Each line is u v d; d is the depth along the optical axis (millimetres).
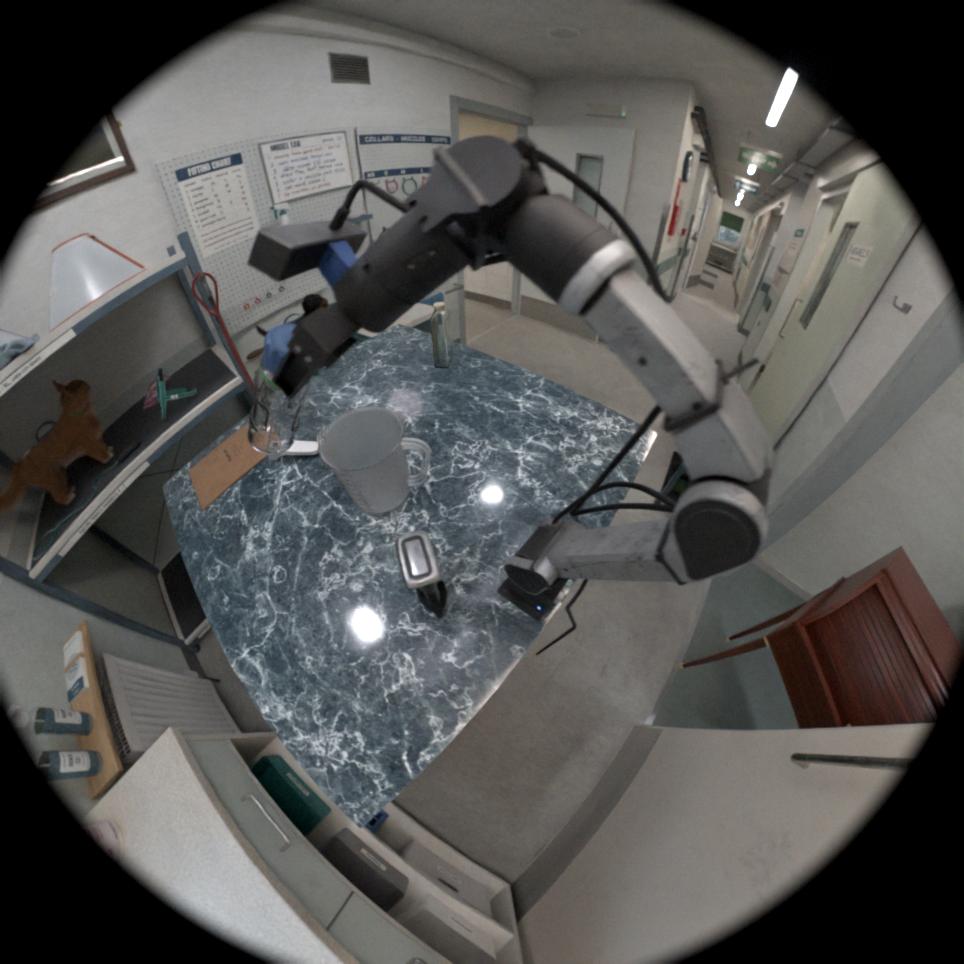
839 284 698
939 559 473
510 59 950
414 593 519
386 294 185
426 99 1007
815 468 764
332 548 571
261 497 646
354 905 259
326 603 504
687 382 137
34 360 285
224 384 856
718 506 141
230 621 466
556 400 826
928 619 257
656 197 1574
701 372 132
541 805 826
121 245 537
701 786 428
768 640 651
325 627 477
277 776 607
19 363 255
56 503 552
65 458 514
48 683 291
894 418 433
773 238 2343
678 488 1695
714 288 5122
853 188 516
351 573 540
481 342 2810
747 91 621
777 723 839
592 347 2786
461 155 120
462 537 585
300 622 479
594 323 155
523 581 403
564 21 523
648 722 997
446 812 818
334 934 178
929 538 501
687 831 344
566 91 1233
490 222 145
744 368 123
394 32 591
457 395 842
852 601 417
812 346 935
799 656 524
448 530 594
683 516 163
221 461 718
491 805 837
